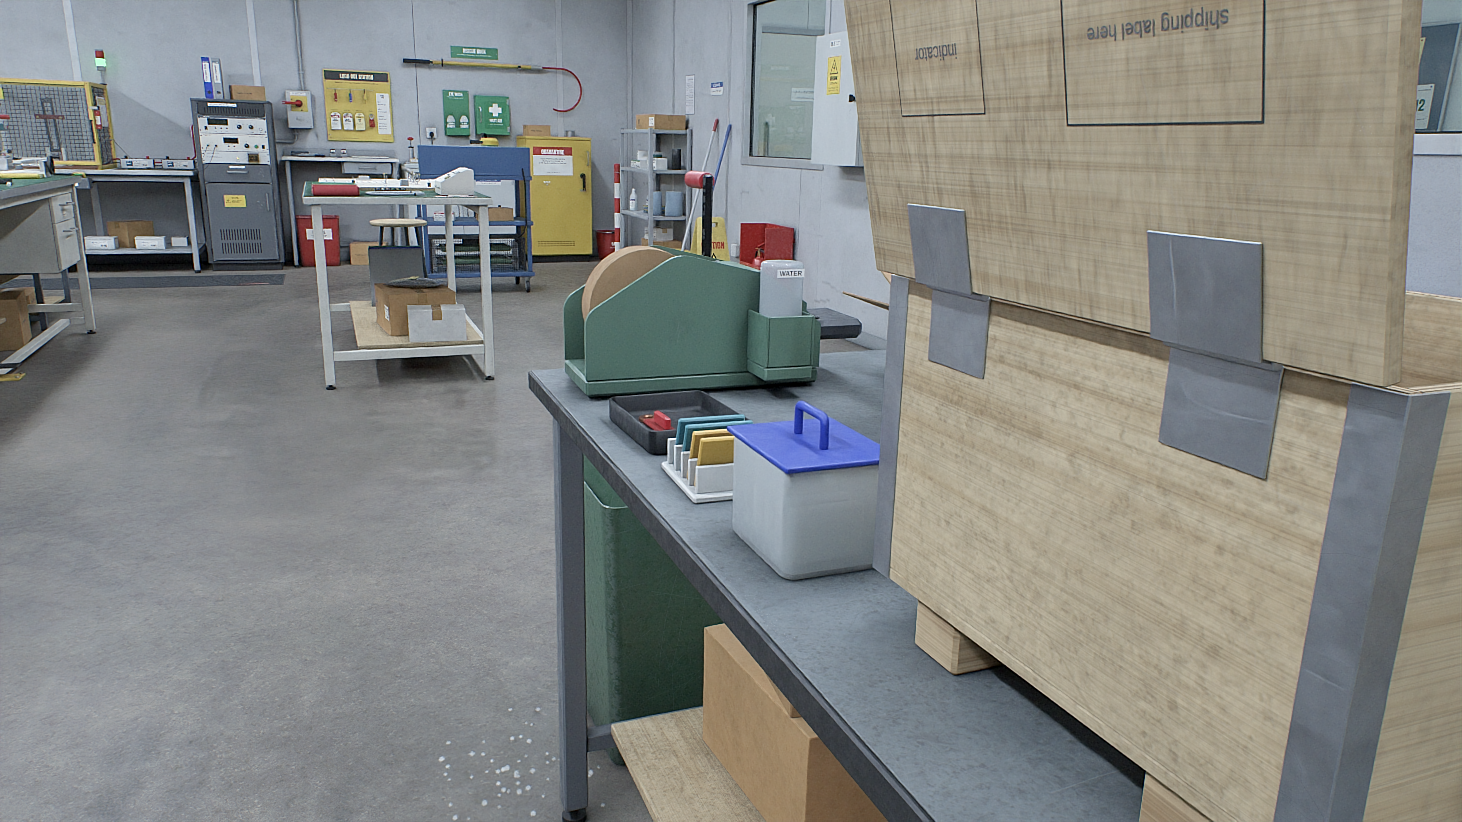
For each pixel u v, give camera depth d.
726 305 1.419
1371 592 0.400
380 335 4.888
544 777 1.846
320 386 4.653
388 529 2.987
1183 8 0.409
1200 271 0.436
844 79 5.489
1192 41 0.409
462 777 1.842
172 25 8.359
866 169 0.673
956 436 0.650
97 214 8.489
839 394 1.457
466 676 2.184
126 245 8.236
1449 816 0.463
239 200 8.240
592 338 1.363
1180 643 0.491
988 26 0.521
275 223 8.377
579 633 1.633
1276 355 0.414
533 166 9.183
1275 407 0.431
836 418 1.328
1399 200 0.353
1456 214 2.780
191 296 7.067
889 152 0.641
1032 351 0.575
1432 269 2.848
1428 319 0.653
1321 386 0.413
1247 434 0.445
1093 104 0.468
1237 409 0.449
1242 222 0.411
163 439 3.806
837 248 6.105
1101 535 0.535
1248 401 0.443
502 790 1.807
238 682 2.145
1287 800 0.442
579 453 1.557
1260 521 0.444
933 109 0.585
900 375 0.704
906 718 0.635
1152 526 0.502
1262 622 0.448
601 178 9.939
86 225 8.482
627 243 10.195
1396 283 0.363
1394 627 0.411
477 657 2.264
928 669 0.695
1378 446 0.392
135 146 8.470
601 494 2.088
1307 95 0.371
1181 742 0.496
